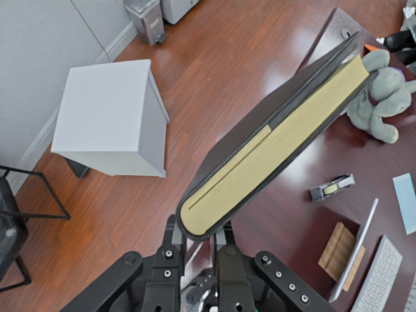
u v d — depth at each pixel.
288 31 1.614
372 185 0.516
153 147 1.012
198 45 1.539
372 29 1.696
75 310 0.053
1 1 0.664
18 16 0.754
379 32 1.693
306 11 1.695
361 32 0.664
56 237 1.166
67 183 1.257
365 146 0.545
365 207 0.501
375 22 1.727
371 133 0.508
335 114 0.084
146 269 0.079
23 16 0.773
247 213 0.495
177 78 1.460
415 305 0.776
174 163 1.309
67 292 1.086
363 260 0.466
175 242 0.092
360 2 1.792
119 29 1.384
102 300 0.058
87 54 1.254
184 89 1.438
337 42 0.642
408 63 0.872
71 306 0.054
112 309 0.073
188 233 0.100
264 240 0.479
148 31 1.380
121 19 1.344
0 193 0.823
